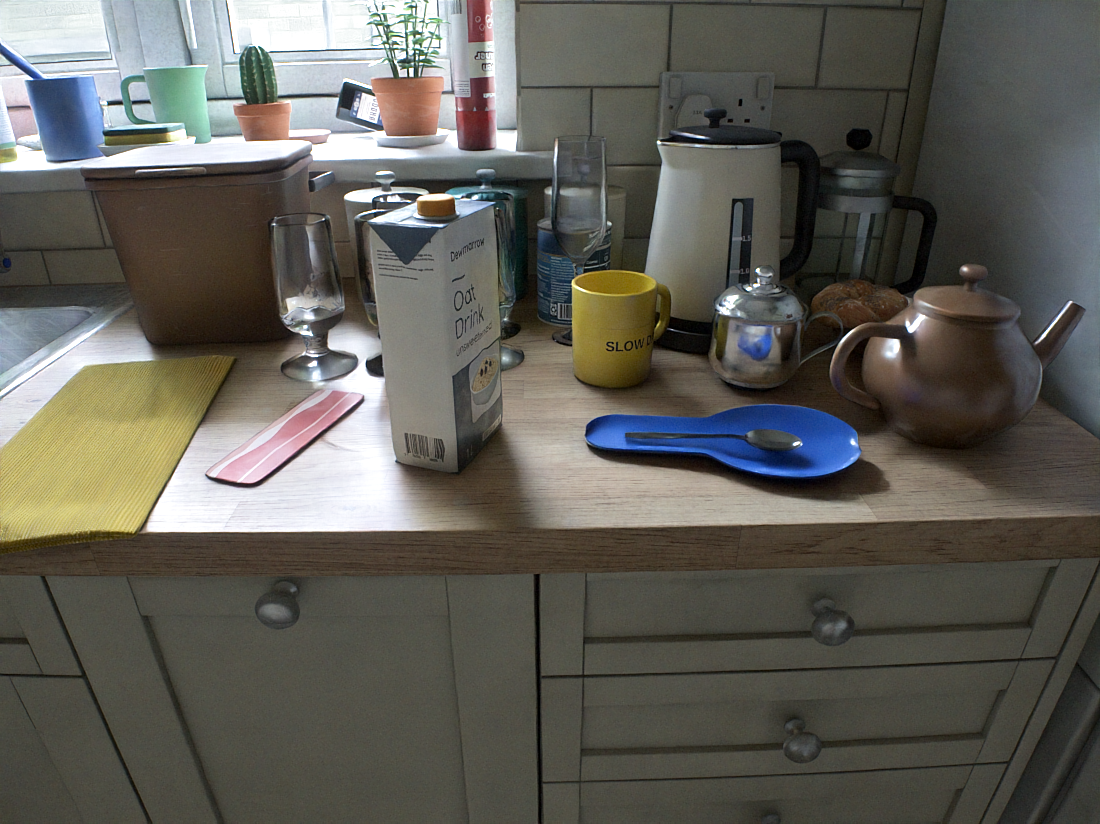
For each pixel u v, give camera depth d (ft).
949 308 1.809
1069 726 2.214
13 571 1.665
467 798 2.262
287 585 1.844
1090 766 2.115
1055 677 2.076
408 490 1.773
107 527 1.593
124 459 1.880
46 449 1.926
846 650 1.999
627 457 1.909
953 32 2.802
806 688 2.065
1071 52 2.159
